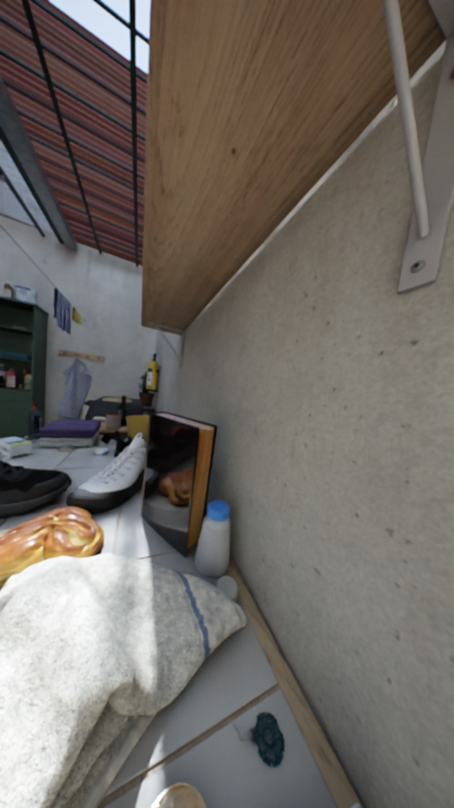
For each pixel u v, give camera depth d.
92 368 2.690
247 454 0.339
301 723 0.177
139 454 0.539
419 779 0.121
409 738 0.127
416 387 0.138
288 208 0.272
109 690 0.138
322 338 0.215
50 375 2.513
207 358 0.585
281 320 0.282
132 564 0.277
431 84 0.142
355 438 0.174
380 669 0.144
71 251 2.418
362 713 0.152
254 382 0.335
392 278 0.157
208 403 0.546
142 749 0.153
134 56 0.946
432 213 0.133
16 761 0.122
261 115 0.184
